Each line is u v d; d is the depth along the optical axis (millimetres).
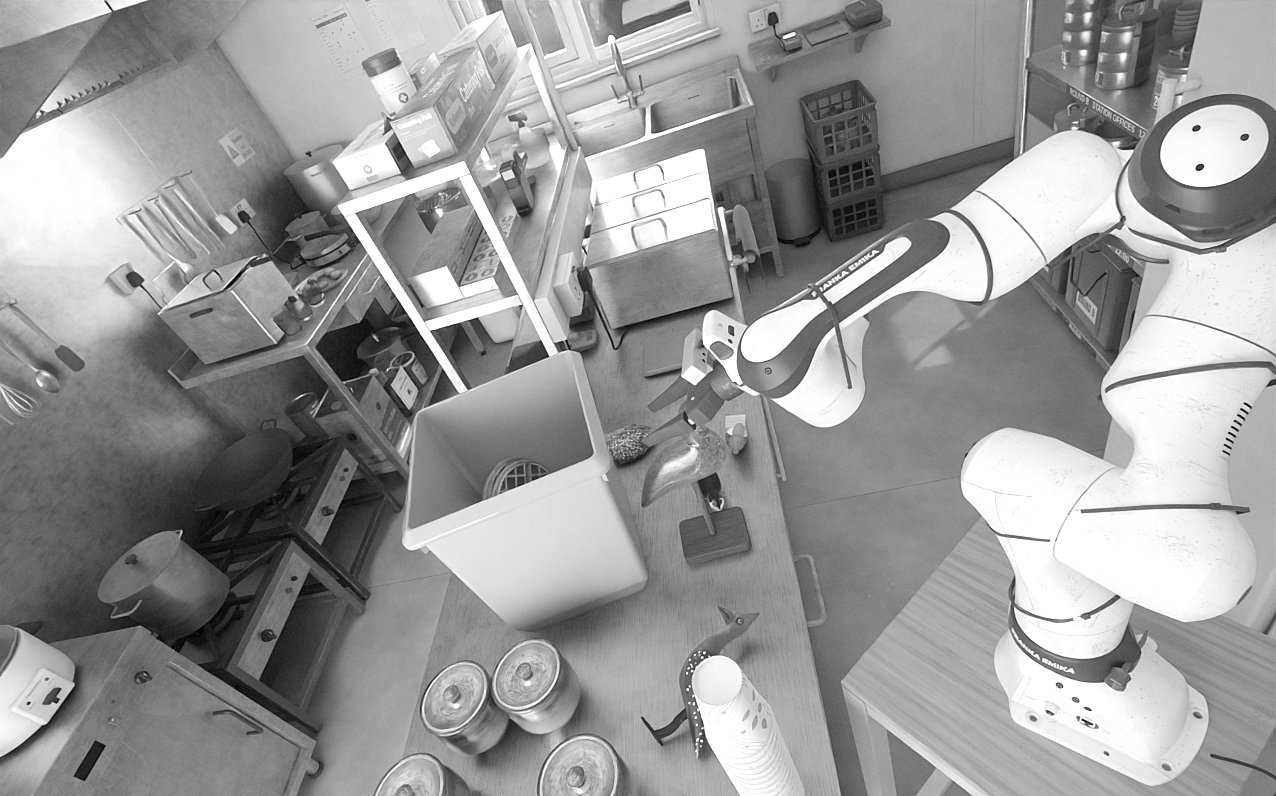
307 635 2660
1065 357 2438
